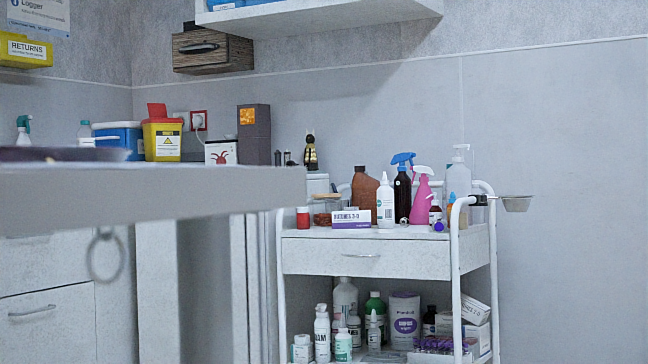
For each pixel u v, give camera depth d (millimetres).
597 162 2445
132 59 3349
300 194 879
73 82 3044
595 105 2444
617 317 2427
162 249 2593
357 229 2397
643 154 2380
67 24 3029
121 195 618
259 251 955
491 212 2500
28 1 2858
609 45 2420
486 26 2609
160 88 3273
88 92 3115
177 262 824
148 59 3306
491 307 2512
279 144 3000
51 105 2941
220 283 816
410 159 2577
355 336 2556
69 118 3021
